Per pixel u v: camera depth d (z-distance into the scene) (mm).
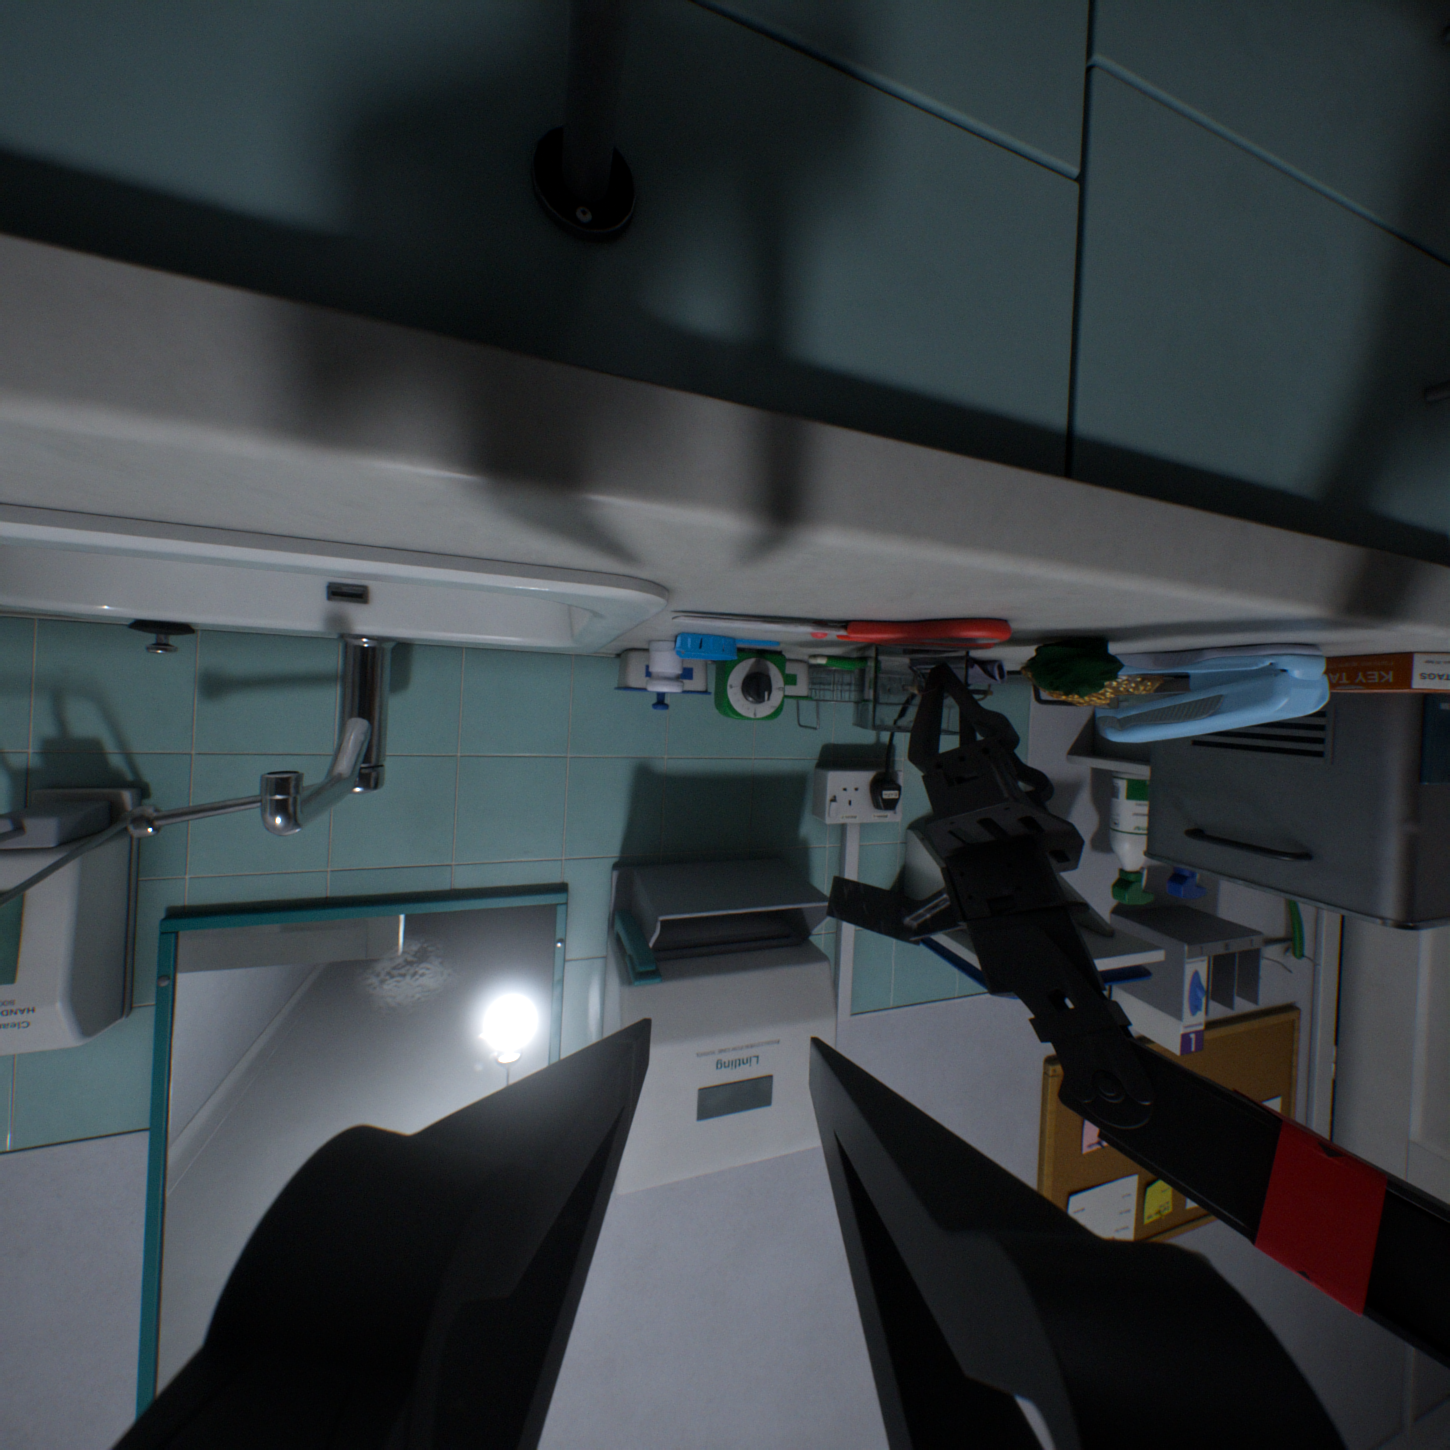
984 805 225
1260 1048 1178
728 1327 805
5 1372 553
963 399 195
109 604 420
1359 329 271
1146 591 200
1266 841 435
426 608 491
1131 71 218
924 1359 64
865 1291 73
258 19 128
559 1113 72
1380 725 379
